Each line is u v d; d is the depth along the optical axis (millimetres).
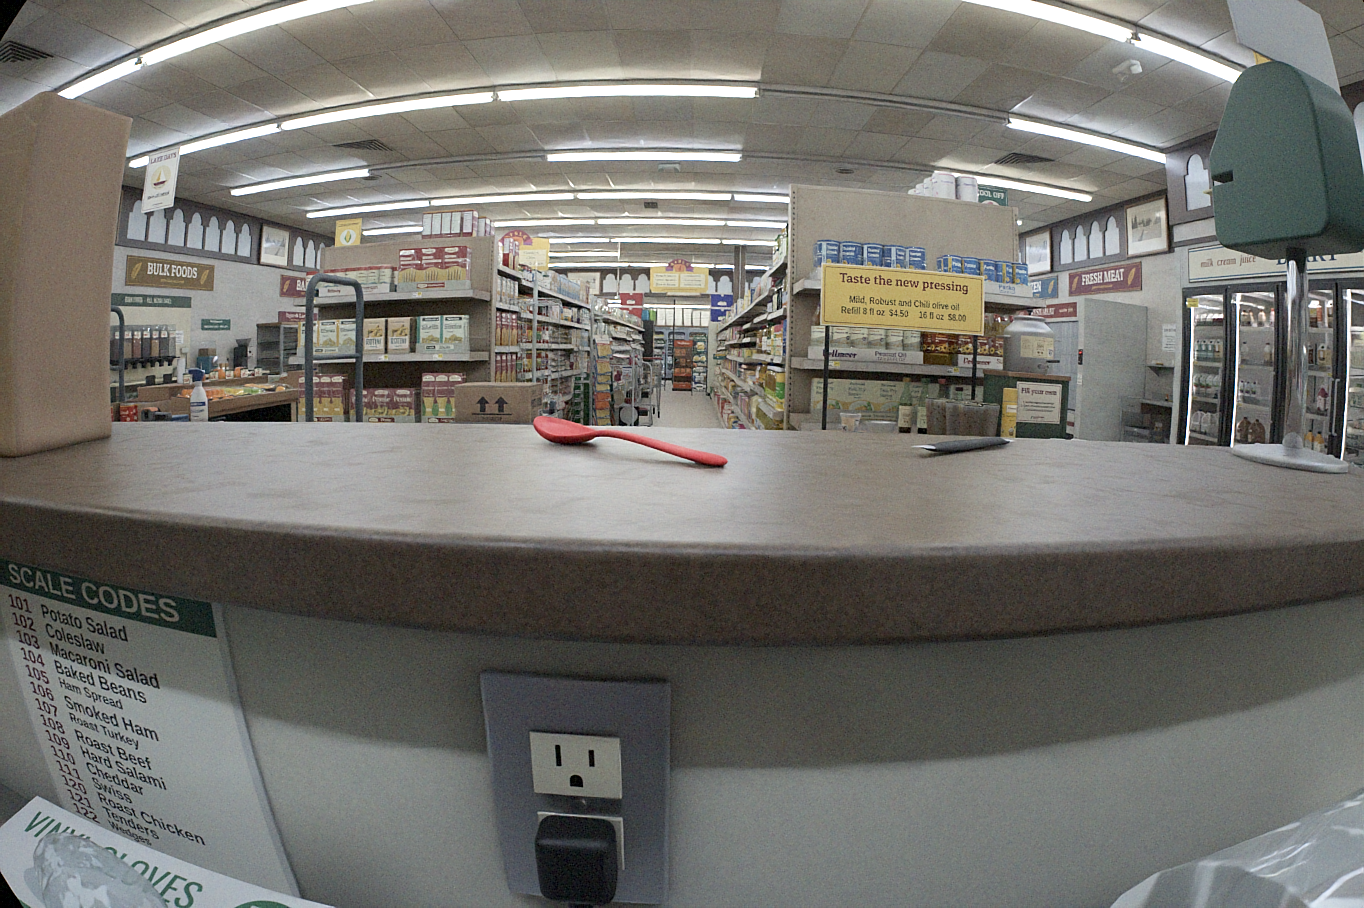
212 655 254
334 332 3578
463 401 3217
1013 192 9189
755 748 260
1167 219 7438
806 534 233
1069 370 8811
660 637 222
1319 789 275
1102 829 271
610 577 219
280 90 5215
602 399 6277
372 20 4184
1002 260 3211
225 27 3585
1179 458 445
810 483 324
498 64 5416
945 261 2941
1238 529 231
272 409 6940
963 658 255
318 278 2245
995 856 271
